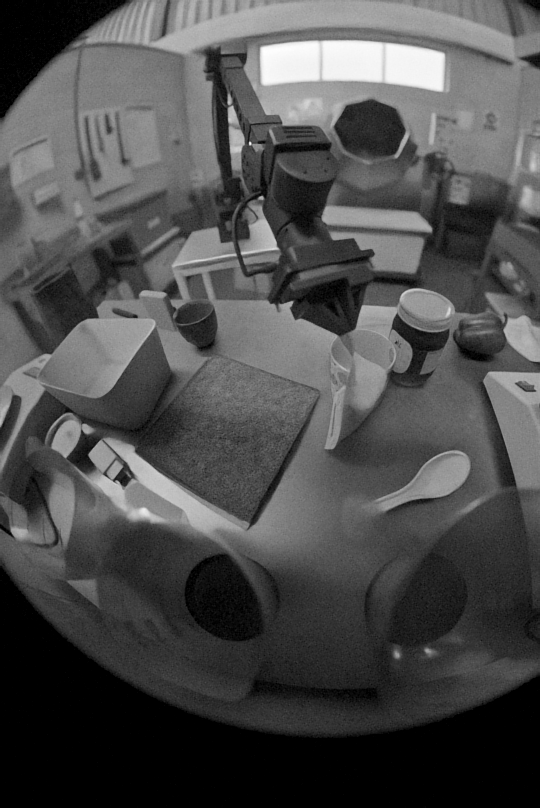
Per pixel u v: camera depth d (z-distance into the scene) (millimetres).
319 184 190
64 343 296
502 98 1730
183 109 2108
